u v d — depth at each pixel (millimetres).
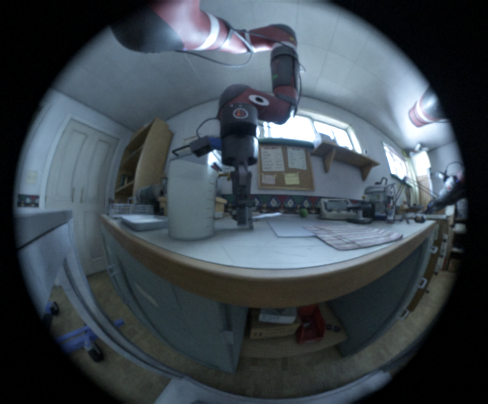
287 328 264
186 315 71
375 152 361
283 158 599
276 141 573
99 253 414
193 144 158
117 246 113
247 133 153
